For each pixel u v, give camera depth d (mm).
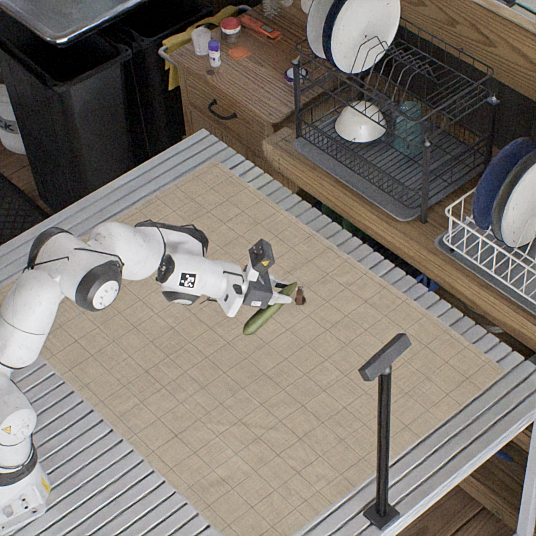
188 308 3328
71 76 4642
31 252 2682
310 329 3256
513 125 3846
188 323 3291
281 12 4151
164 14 4588
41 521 2893
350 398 3094
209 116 4071
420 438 3001
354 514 2870
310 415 3064
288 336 3243
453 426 3022
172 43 4156
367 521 2850
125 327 3292
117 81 4246
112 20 4174
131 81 4510
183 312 3318
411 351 3188
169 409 3098
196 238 3004
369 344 3211
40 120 4431
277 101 3828
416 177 3554
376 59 3498
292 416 3064
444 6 3566
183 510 2895
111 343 3256
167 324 3292
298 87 3567
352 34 3405
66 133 4281
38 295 2593
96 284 2609
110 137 4377
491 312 3264
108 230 2701
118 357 3222
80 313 3334
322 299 3327
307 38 3405
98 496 2933
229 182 3664
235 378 3155
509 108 3820
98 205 3625
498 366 3141
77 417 3096
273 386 3132
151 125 4578
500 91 3812
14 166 5081
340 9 3297
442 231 3412
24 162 5095
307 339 3233
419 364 3158
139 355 3223
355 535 2832
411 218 3417
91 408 3112
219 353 3214
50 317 2630
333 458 2973
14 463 2804
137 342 3254
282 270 3407
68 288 2636
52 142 4449
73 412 3108
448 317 3263
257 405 3093
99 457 3024
